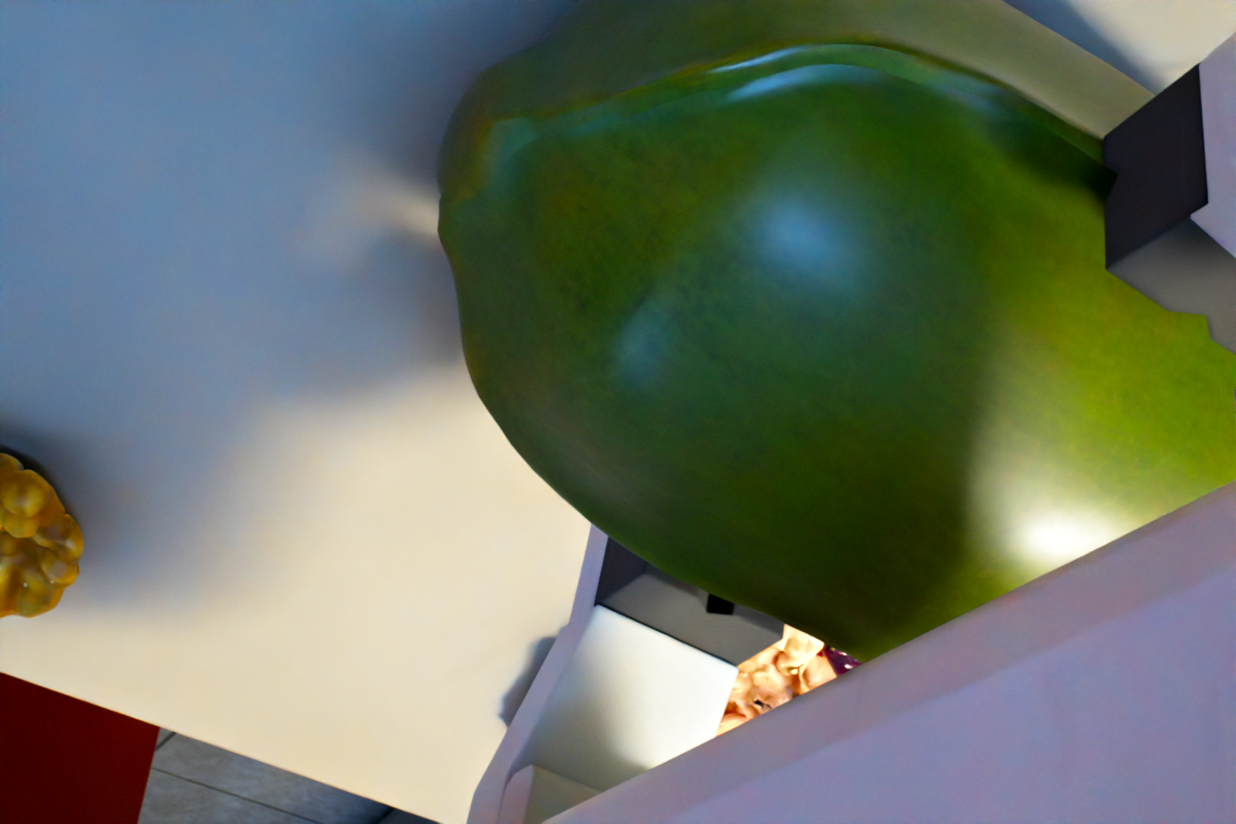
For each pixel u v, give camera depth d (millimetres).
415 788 268
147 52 159
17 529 194
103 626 231
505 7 156
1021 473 123
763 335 115
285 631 233
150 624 231
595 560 168
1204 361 128
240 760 1970
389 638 236
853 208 114
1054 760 81
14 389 193
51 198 172
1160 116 116
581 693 161
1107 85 132
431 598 229
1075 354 122
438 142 168
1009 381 120
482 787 162
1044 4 159
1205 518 80
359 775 265
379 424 201
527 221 120
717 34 115
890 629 132
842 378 117
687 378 117
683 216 114
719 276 114
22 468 197
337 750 258
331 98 164
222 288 183
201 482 208
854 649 136
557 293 120
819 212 113
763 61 113
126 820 497
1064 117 120
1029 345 120
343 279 182
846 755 96
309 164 170
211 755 1959
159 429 200
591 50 120
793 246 113
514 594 229
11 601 208
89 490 208
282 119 165
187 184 171
